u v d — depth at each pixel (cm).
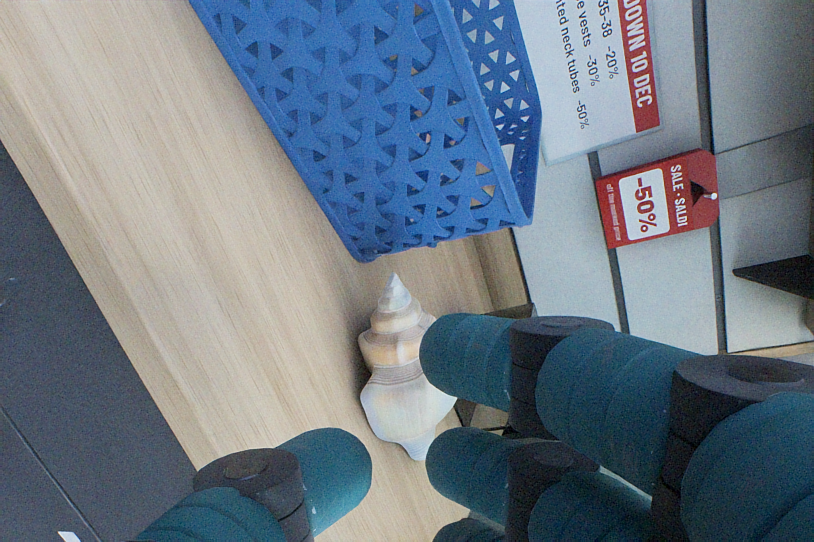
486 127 22.3
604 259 48.7
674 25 35.4
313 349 27.6
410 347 28.2
